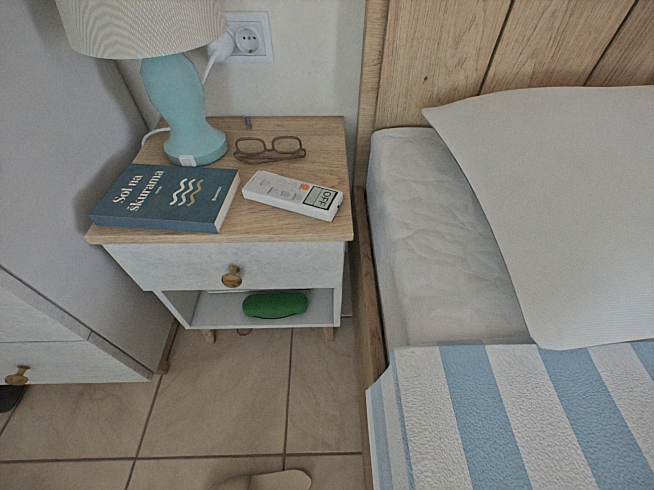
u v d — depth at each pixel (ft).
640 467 0.873
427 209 1.582
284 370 2.667
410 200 1.632
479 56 1.797
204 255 1.635
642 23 1.686
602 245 0.973
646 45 1.771
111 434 2.360
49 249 1.452
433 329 1.179
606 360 1.062
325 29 1.834
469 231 1.486
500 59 1.812
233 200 1.655
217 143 1.846
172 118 1.650
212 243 1.560
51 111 1.472
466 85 1.924
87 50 1.228
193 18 1.259
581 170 1.142
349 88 2.104
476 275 1.323
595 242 0.985
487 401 0.975
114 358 1.898
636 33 1.723
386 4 1.626
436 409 0.970
